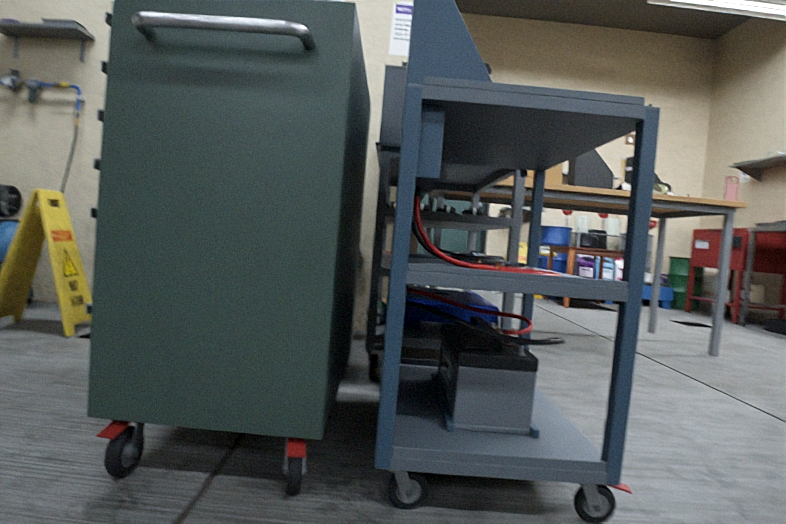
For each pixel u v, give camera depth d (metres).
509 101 0.828
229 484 0.940
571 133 0.978
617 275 5.256
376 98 2.575
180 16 0.790
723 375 2.215
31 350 1.697
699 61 5.797
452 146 1.220
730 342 3.206
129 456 0.919
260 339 0.883
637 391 1.844
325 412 0.926
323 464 1.061
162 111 0.866
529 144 1.117
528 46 5.798
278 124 0.866
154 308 0.881
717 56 5.732
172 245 0.876
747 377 2.207
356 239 1.377
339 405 1.441
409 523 0.862
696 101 5.819
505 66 5.810
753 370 2.369
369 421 1.335
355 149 1.103
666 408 1.653
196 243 0.876
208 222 0.874
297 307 0.880
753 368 2.417
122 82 0.863
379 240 1.639
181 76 0.863
